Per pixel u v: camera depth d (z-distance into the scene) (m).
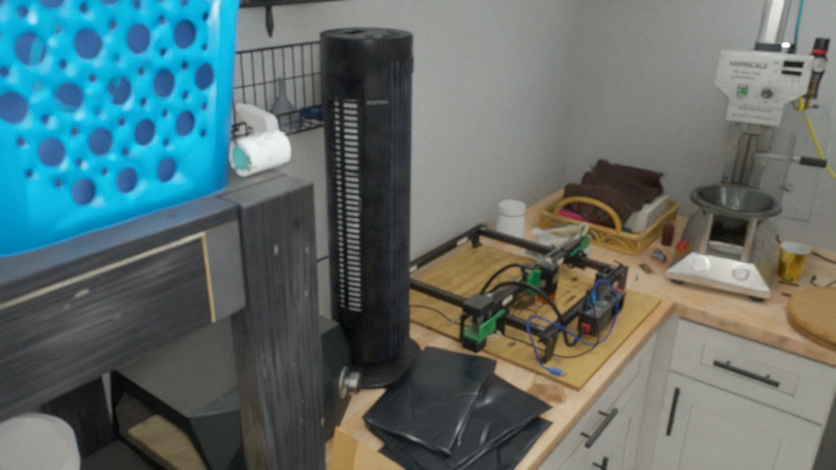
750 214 1.749
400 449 1.231
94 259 0.510
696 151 2.268
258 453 0.721
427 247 1.954
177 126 0.589
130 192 0.569
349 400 1.340
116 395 1.182
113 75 0.511
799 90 1.618
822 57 1.615
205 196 0.623
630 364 1.673
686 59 2.199
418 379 1.384
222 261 0.610
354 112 1.224
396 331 1.410
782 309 1.762
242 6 1.125
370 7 1.516
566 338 1.521
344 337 1.310
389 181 1.274
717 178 2.253
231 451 1.057
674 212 2.378
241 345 0.676
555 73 2.319
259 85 1.324
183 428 1.060
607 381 1.477
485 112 2.020
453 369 1.416
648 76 2.289
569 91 2.442
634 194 2.254
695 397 1.861
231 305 0.632
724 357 1.783
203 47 0.590
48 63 0.470
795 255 1.868
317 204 1.541
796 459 1.741
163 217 0.574
